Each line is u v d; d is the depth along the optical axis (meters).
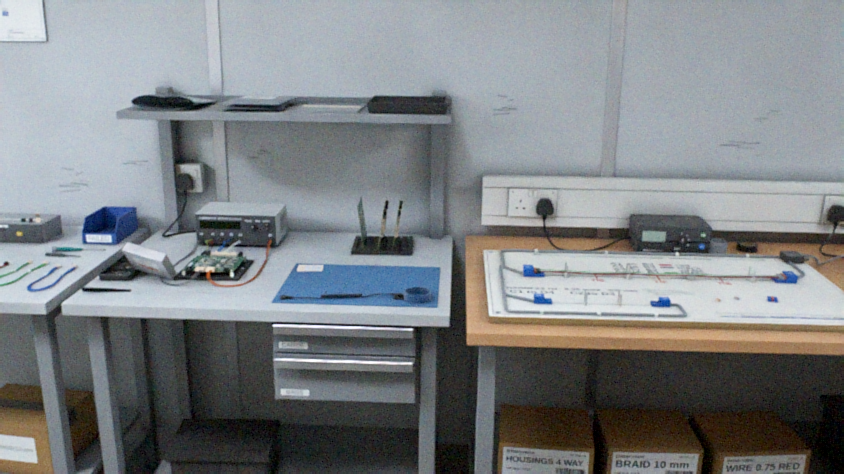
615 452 2.138
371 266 2.154
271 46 2.346
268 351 2.626
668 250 2.264
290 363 1.884
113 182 2.487
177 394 2.688
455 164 2.420
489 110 2.369
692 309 1.827
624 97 2.339
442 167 2.365
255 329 2.606
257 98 2.185
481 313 1.839
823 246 2.391
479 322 1.786
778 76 2.301
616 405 2.622
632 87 2.330
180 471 2.257
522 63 2.326
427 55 2.332
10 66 2.399
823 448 2.365
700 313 1.803
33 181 2.499
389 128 2.398
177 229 2.459
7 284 1.986
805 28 2.259
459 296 2.540
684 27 2.275
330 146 2.423
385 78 2.357
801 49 2.276
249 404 2.685
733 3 2.250
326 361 1.878
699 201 2.362
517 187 2.377
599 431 2.266
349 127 2.403
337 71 2.358
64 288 1.964
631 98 2.339
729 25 2.267
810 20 2.252
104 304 1.864
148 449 2.658
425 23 2.307
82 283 2.056
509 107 2.364
